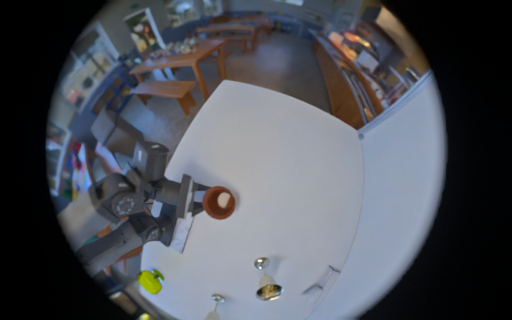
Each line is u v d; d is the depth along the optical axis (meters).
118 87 1.304
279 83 1.698
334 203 0.305
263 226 0.289
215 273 0.214
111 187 0.076
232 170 0.356
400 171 0.134
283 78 1.771
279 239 0.270
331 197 0.315
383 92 0.597
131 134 0.948
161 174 0.171
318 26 2.669
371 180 0.279
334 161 0.367
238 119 0.430
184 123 1.365
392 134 0.195
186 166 0.357
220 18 3.048
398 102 0.139
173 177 0.340
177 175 0.344
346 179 0.337
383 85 0.612
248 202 0.319
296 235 0.272
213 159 0.369
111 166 0.652
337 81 1.242
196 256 0.237
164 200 0.172
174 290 0.144
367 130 0.359
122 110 1.601
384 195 0.182
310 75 1.915
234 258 0.244
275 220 0.296
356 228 0.248
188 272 0.203
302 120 0.436
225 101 0.468
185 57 0.831
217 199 0.316
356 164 0.360
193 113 1.427
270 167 0.361
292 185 0.338
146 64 0.960
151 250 0.216
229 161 0.367
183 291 0.151
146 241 0.137
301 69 1.990
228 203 0.312
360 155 0.377
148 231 0.147
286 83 1.710
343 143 0.399
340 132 0.422
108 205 0.061
